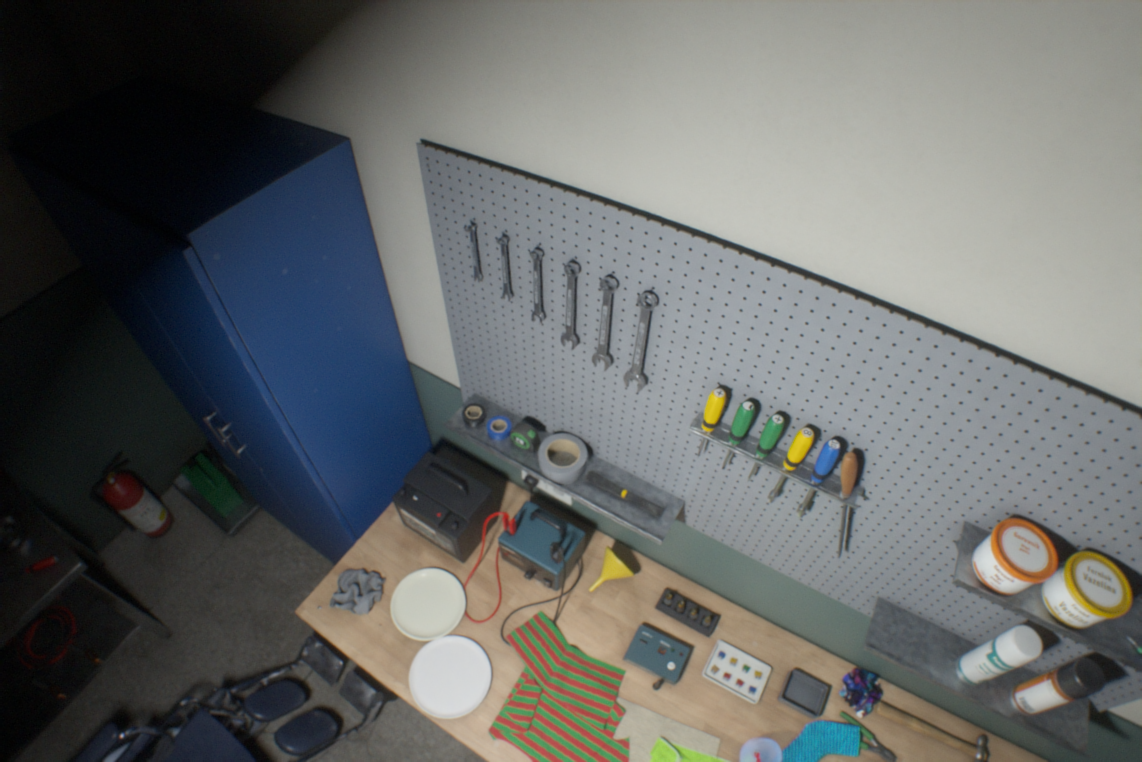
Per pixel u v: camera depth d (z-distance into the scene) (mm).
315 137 1174
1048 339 687
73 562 1732
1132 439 677
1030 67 521
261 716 1766
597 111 836
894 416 878
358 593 1562
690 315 975
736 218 833
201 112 1278
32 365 1950
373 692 1994
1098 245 586
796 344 894
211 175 1074
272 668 2222
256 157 1119
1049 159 563
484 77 898
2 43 1484
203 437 2836
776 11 620
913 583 1111
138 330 1637
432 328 1503
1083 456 733
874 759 1328
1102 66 485
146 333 1591
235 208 1003
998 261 664
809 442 961
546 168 959
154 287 1207
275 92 1204
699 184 829
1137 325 612
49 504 2196
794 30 624
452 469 1666
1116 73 482
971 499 895
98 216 1119
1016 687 1047
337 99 1114
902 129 631
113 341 2216
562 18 763
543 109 883
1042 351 701
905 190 675
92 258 1404
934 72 574
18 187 1690
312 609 1559
